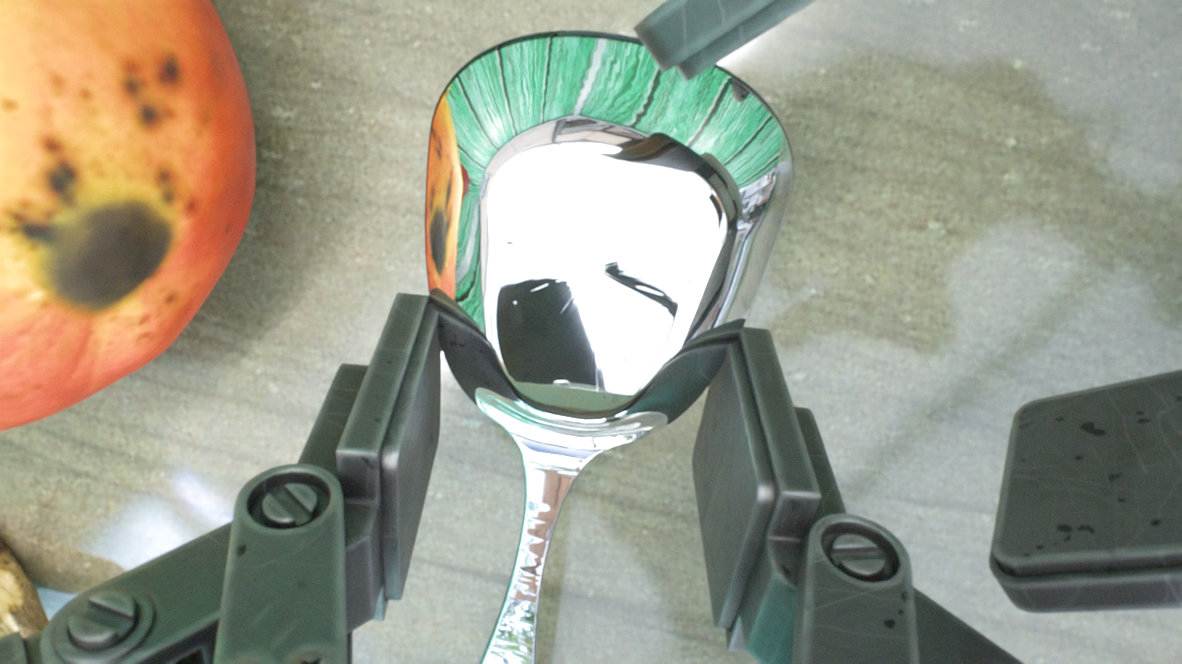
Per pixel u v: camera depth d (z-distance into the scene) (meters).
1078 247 0.204
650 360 0.124
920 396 0.210
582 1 0.208
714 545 0.127
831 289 0.209
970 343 0.208
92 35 0.135
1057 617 0.212
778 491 0.104
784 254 0.210
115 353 0.162
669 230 0.120
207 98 0.155
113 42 0.138
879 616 0.092
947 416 0.210
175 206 0.151
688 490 0.217
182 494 0.228
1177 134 0.200
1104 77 0.200
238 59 0.216
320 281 0.220
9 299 0.136
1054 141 0.202
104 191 0.140
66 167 0.134
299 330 0.221
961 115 0.203
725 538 0.120
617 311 0.122
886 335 0.209
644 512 0.218
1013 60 0.201
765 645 0.108
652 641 0.221
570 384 0.124
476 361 0.126
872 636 0.089
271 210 0.219
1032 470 0.105
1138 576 0.086
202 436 0.226
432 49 0.212
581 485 0.219
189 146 0.152
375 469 0.102
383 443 0.104
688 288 0.122
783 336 0.211
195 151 0.153
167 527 0.230
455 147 0.122
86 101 0.134
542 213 0.120
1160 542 0.086
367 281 0.219
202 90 0.154
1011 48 0.201
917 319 0.208
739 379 0.124
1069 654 0.213
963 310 0.207
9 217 0.130
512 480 0.221
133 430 0.228
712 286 0.122
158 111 0.145
